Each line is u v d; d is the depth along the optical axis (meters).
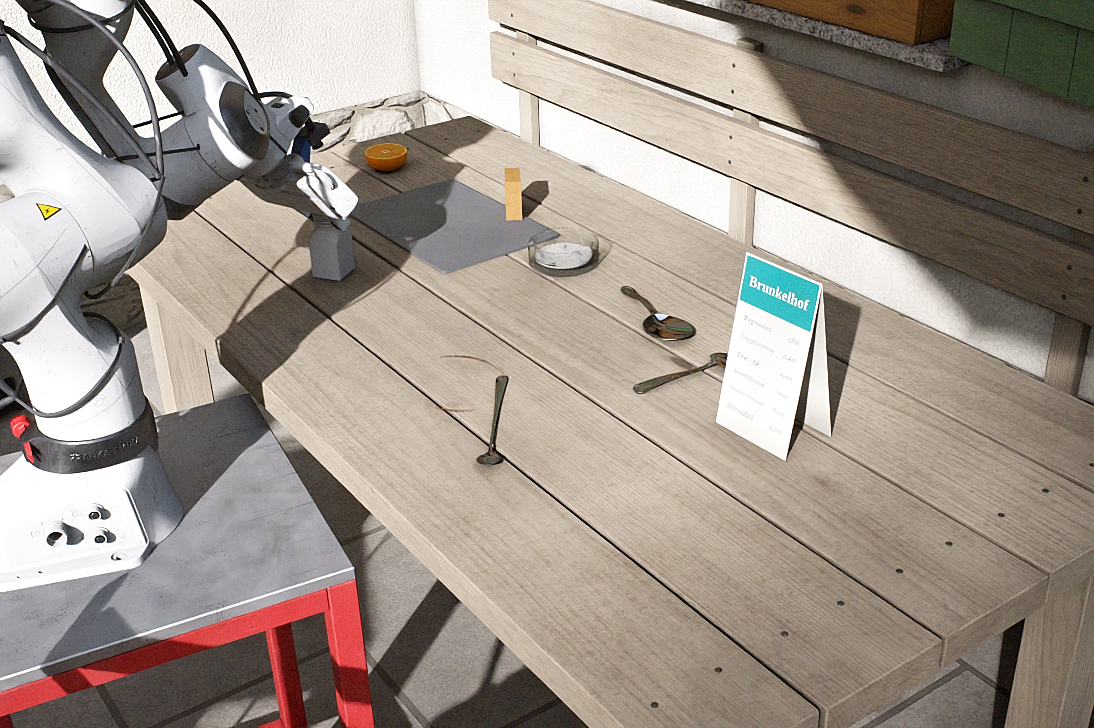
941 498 1.326
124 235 1.282
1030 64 1.834
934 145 2.094
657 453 1.413
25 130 1.218
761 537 1.277
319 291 1.792
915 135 2.121
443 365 1.599
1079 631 1.436
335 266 1.808
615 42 2.706
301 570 1.353
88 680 1.269
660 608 1.188
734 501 1.331
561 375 1.570
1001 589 1.198
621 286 1.779
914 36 2.052
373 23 3.419
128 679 2.212
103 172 1.274
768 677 1.106
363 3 3.380
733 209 2.593
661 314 1.680
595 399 1.520
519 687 2.168
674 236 1.921
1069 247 1.945
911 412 1.472
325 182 1.663
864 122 2.204
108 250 1.269
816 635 1.150
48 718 2.136
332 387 1.559
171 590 1.330
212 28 3.174
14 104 1.211
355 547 2.517
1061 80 1.788
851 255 2.399
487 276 1.819
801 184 2.376
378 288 1.795
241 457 1.545
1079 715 1.524
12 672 1.230
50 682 1.250
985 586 1.203
